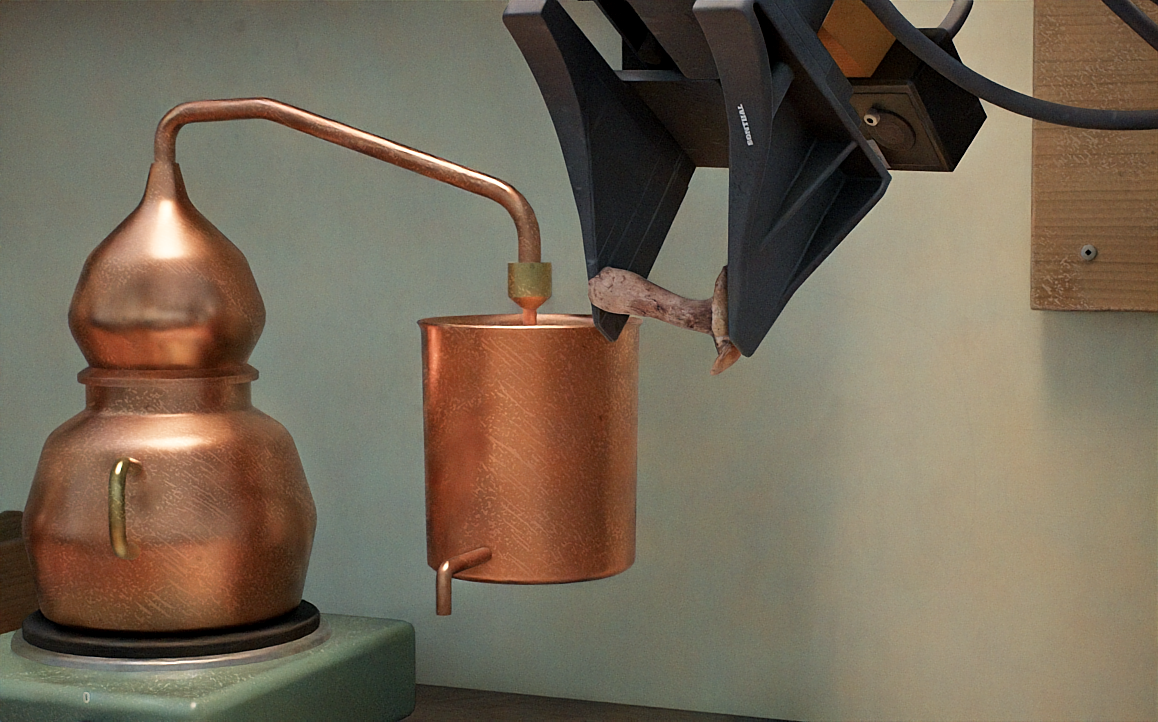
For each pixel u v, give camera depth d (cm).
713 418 119.1
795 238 72.6
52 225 136.3
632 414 99.8
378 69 126.1
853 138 71.5
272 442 107.3
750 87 68.6
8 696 100.2
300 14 128.0
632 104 76.4
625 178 76.1
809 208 72.9
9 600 127.3
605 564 98.4
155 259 105.2
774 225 71.3
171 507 103.1
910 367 114.3
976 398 113.0
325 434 129.2
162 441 104.0
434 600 127.0
